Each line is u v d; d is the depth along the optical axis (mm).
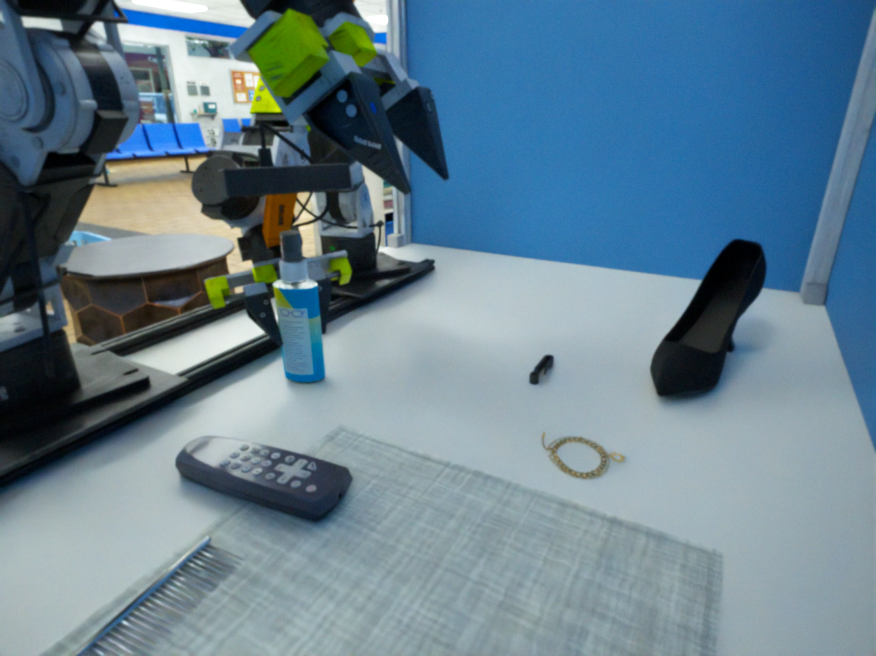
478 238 1156
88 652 310
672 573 360
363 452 486
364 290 837
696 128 897
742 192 895
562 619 328
